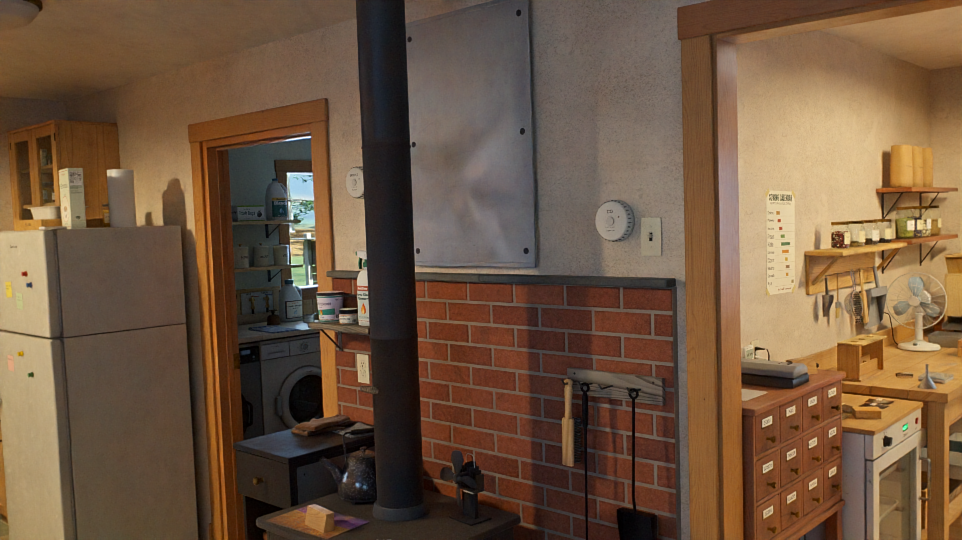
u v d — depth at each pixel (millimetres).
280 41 3732
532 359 2866
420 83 3131
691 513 2517
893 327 4629
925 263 5166
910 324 4841
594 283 2638
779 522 2693
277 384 5659
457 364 3109
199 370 4399
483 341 3010
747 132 3404
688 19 2408
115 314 4076
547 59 2772
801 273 3817
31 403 4059
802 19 2215
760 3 2266
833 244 3880
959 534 4291
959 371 3810
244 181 6174
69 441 3943
